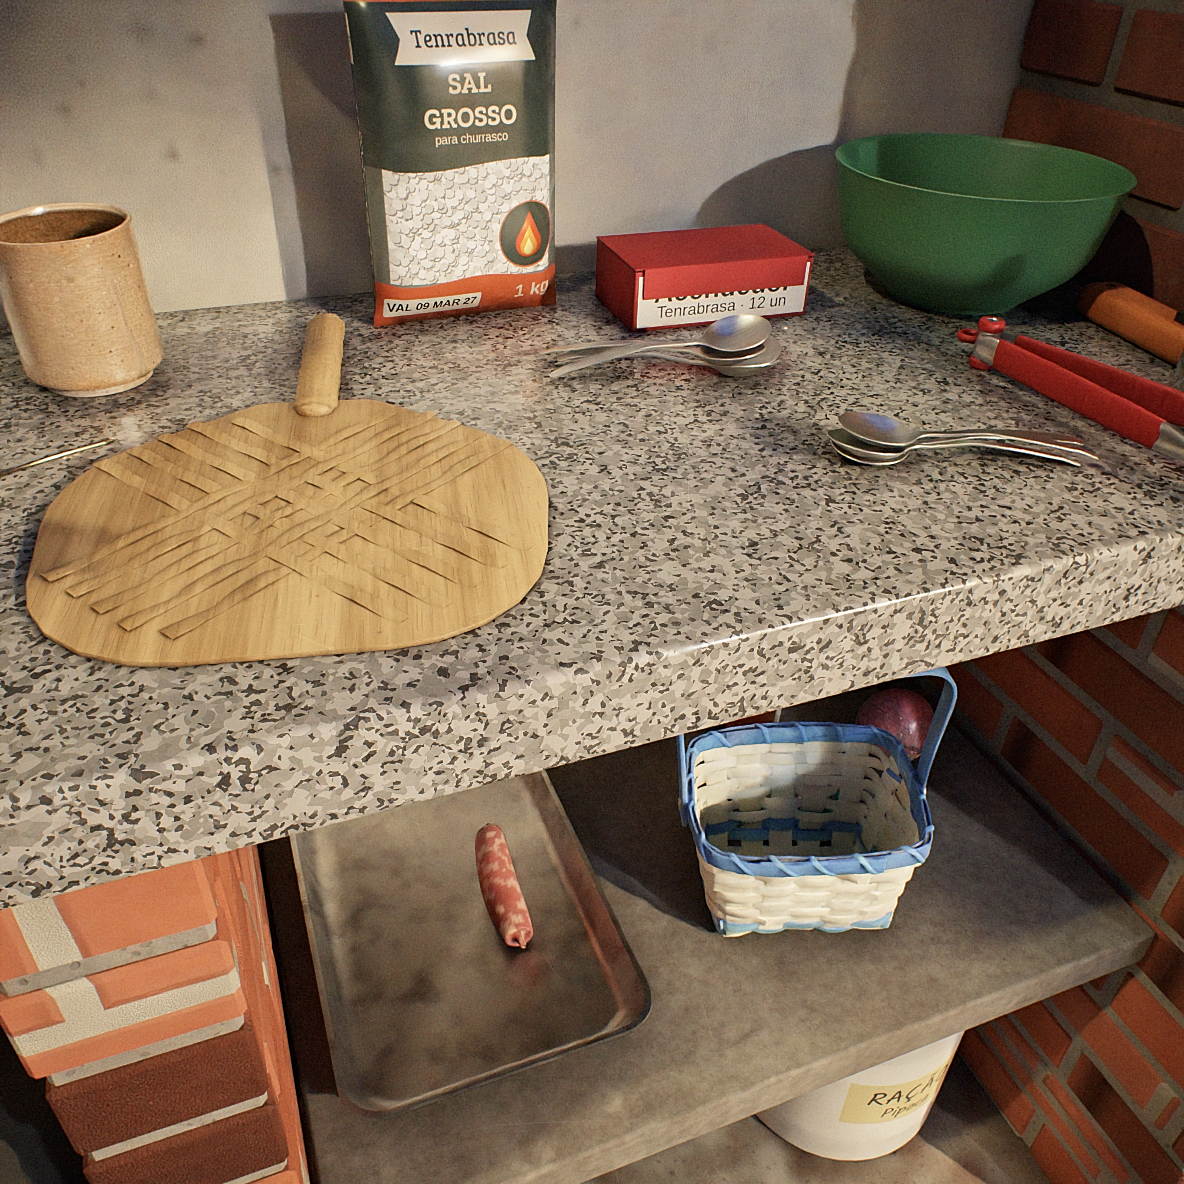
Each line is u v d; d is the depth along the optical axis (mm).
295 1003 760
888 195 658
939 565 450
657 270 648
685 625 409
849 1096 992
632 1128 690
